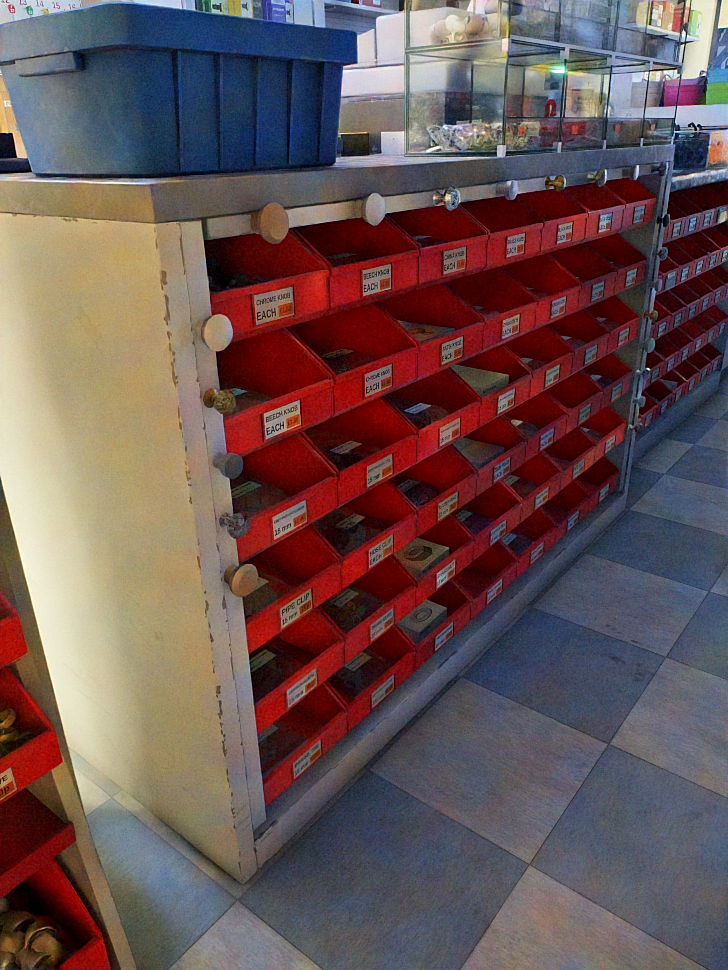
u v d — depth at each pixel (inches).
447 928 39.83
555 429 63.12
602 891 41.55
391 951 38.78
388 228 41.86
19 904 39.49
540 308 55.18
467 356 48.50
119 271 29.65
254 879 42.74
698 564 72.38
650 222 69.21
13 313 36.09
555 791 47.92
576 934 39.36
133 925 40.40
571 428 65.94
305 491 38.86
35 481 41.00
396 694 53.10
